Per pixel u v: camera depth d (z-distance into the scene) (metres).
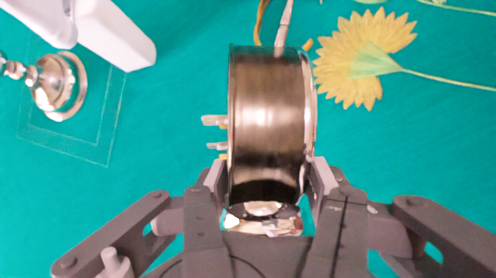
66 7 0.232
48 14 0.204
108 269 0.085
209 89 0.328
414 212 0.079
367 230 0.068
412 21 0.246
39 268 0.476
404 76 0.251
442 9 0.237
